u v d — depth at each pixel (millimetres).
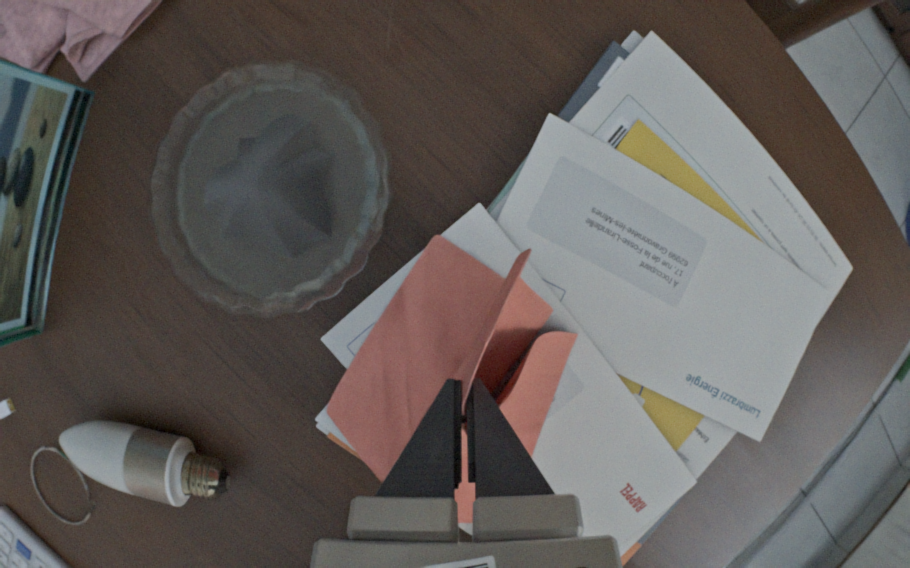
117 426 272
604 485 305
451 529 113
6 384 289
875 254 306
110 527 306
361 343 286
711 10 280
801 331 301
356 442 290
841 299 309
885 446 1168
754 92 288
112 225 281
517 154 288
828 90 1030
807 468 325
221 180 254
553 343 279
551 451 300
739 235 291
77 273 283
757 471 322
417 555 100
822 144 294
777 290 296
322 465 305
